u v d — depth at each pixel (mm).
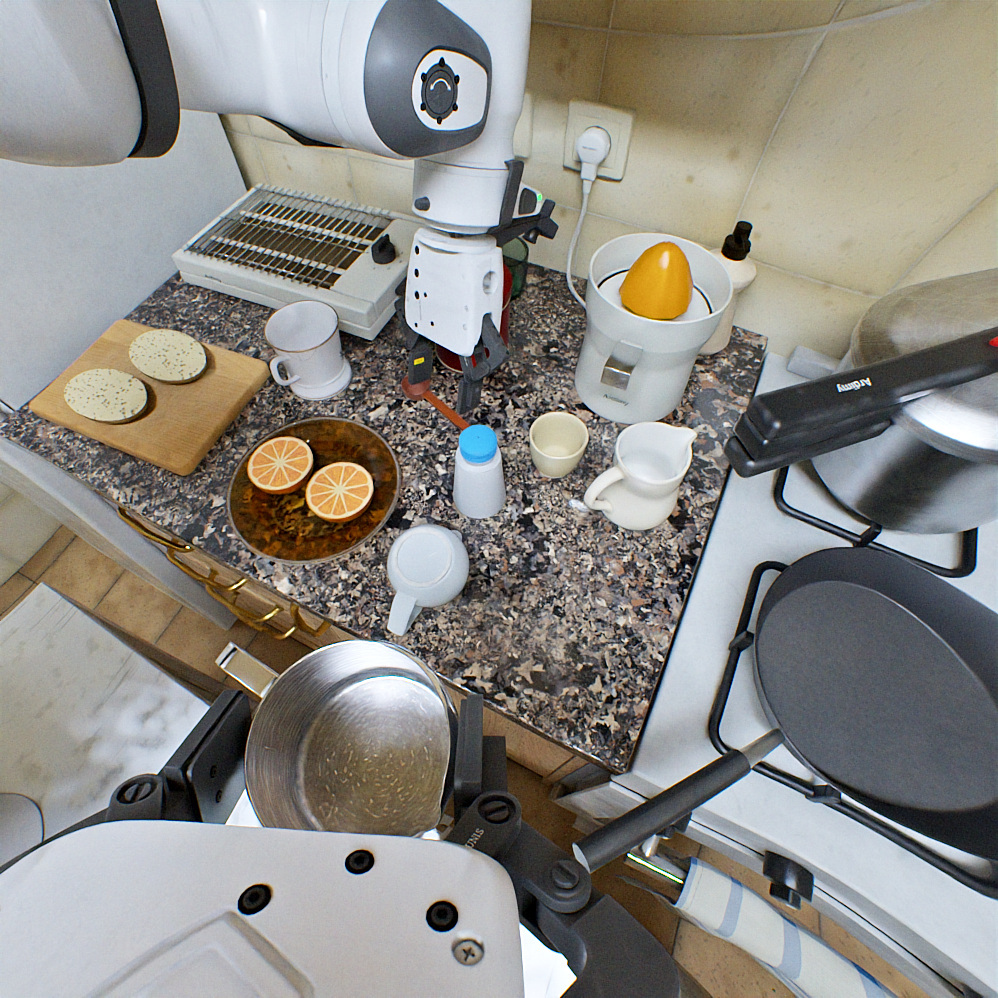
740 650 513
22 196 668
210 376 704
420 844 101
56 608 644
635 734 487
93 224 732
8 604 1544
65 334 752
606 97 594
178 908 87
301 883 92
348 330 742
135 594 1548
